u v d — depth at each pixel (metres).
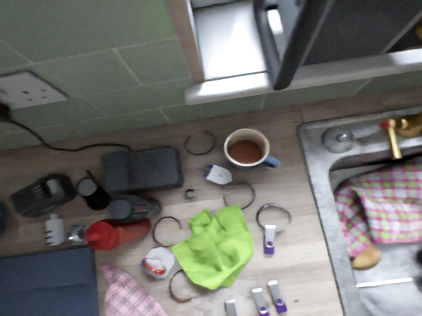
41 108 0.443
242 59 0.448
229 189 0.573
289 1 0.355
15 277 0.551
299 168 0.571
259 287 0.526
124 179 0.527
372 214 0.625
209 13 0.474
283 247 0.539
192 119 0.607
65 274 0.544
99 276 0.555
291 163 0.575
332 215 0.543
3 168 0.627
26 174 0.618
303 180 0.565
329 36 0.325
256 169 0.578
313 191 0.556
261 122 0.600
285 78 0.368
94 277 0.546
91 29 0.277
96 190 0.585
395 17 0.304
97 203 0.585
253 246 0.543
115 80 0.388
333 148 0.565
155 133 0.615
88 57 0.324
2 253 0.582
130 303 0.525
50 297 0.539
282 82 0.381
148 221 0.564
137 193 0.587
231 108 0.570
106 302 0.530
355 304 0.504
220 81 0.443
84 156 0.616
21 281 0.548
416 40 0.362
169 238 0.561
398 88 0.585
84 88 0.398
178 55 0.348
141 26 0.284
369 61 0.430
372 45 0.359
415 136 0.558
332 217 0.542
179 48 0.333
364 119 0.580
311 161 0.569
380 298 0.590
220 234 0.536
